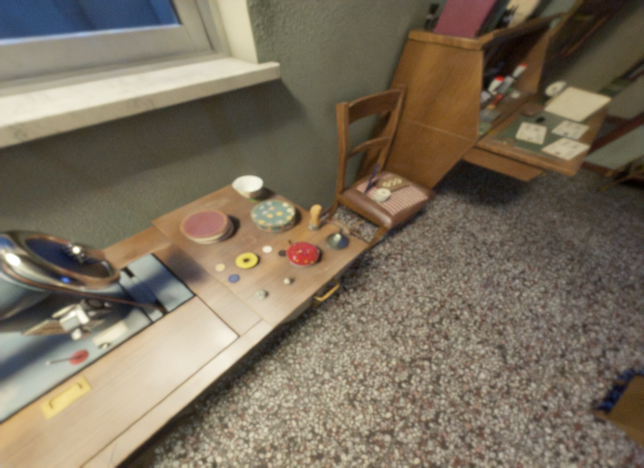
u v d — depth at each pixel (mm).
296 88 531
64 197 370
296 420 809
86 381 308
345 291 1133
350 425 805
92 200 404
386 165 1116
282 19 395
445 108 750
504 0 573
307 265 396
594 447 787
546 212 1552
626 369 946
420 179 1054
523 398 871
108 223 460
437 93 730
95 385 306
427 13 654
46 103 288
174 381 311
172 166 462
